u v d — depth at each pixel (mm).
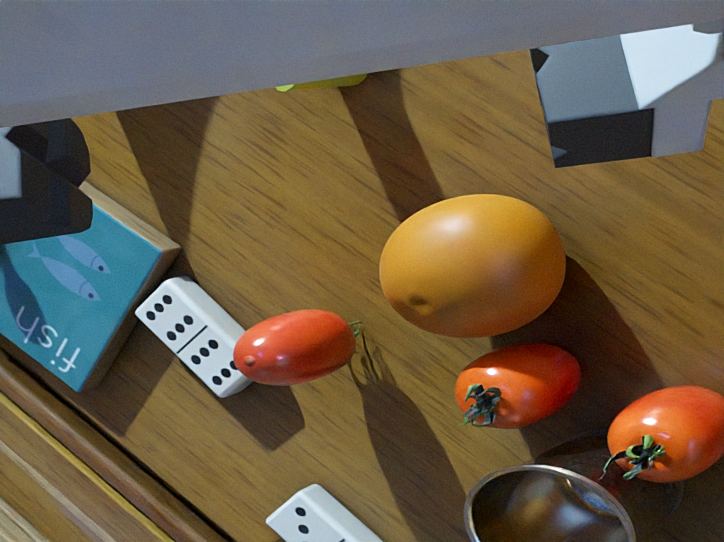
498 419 320
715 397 314
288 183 389
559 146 117
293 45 74
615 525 354
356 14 71
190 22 70
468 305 309
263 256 404
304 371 353
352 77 355
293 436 422
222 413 437
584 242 339
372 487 409
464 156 351
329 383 405
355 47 75
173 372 445
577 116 110
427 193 362
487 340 366
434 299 312
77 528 505
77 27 70
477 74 341
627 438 300
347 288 389
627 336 340
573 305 346
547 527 347
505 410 318
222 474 447
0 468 522
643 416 300
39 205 123
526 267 308
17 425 506
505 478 332
